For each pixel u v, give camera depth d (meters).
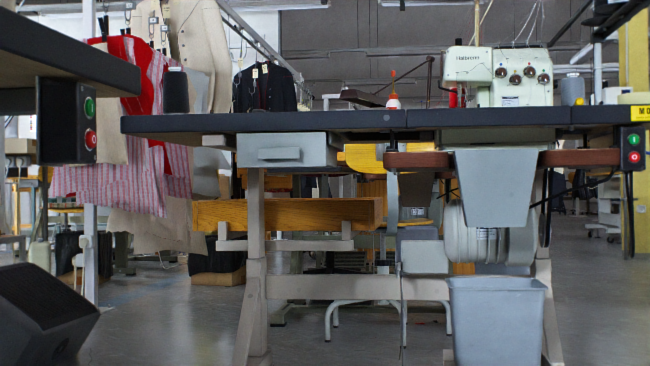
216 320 3.563
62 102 0.842
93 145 0.863
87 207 3.870
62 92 0.842
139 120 1.683
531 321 1.604
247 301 2.034
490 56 1.773
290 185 5.000
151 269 5.920
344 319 3.553
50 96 0.844
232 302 4.131
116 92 0.991
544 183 1.916
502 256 1.893
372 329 3.293
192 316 3.684
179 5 4.010
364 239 3.953
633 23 6.377
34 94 0.931
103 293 4.552
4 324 2.406
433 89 20.744
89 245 3.820
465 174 1.625
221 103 3.884
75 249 4.958
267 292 2.153
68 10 9.702
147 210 3.107
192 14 3.927
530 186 1.613
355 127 1.627
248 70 6.330
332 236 3.973
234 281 4.826
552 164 1.596
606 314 3.614
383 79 16.264
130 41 3.093
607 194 8.782
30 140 4.355
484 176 1.621
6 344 2.405
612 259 6.331
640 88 6.366
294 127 1.642
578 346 2.897
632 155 1.556
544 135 1.713
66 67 0.808
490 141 1.727
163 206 3.076
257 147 1.669
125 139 3.027
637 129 1.561
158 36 3.975
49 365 2.625
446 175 3.424
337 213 2.194
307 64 21.159
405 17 20.849
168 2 4.030
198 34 3.922
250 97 6.334
